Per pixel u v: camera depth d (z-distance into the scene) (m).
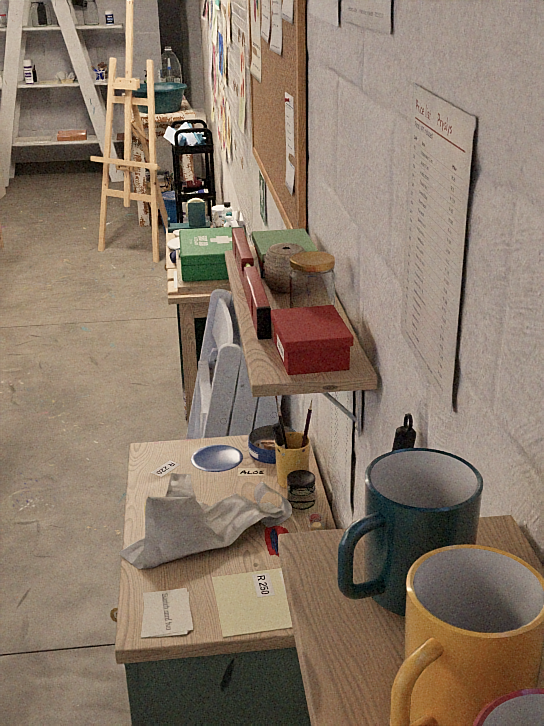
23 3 7.030
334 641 0.599
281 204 2.186
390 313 1.149
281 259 1.502
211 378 2.634
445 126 0.842
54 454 3.465
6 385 4.038
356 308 1.385
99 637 2.523
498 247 0.734
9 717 2.262
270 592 1.474
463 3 0.781
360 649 0.591
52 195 7.301
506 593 0.538
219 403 2.352
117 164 5.574
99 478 3.298
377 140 1.157
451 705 0.494
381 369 1.232
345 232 1.429
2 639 2.523
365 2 1.151
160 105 5.968
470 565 0.541
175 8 7.191
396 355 1.134
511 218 0.713
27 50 7.580
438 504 0.656
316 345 1.215
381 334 1.215
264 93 2.426
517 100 0.674
